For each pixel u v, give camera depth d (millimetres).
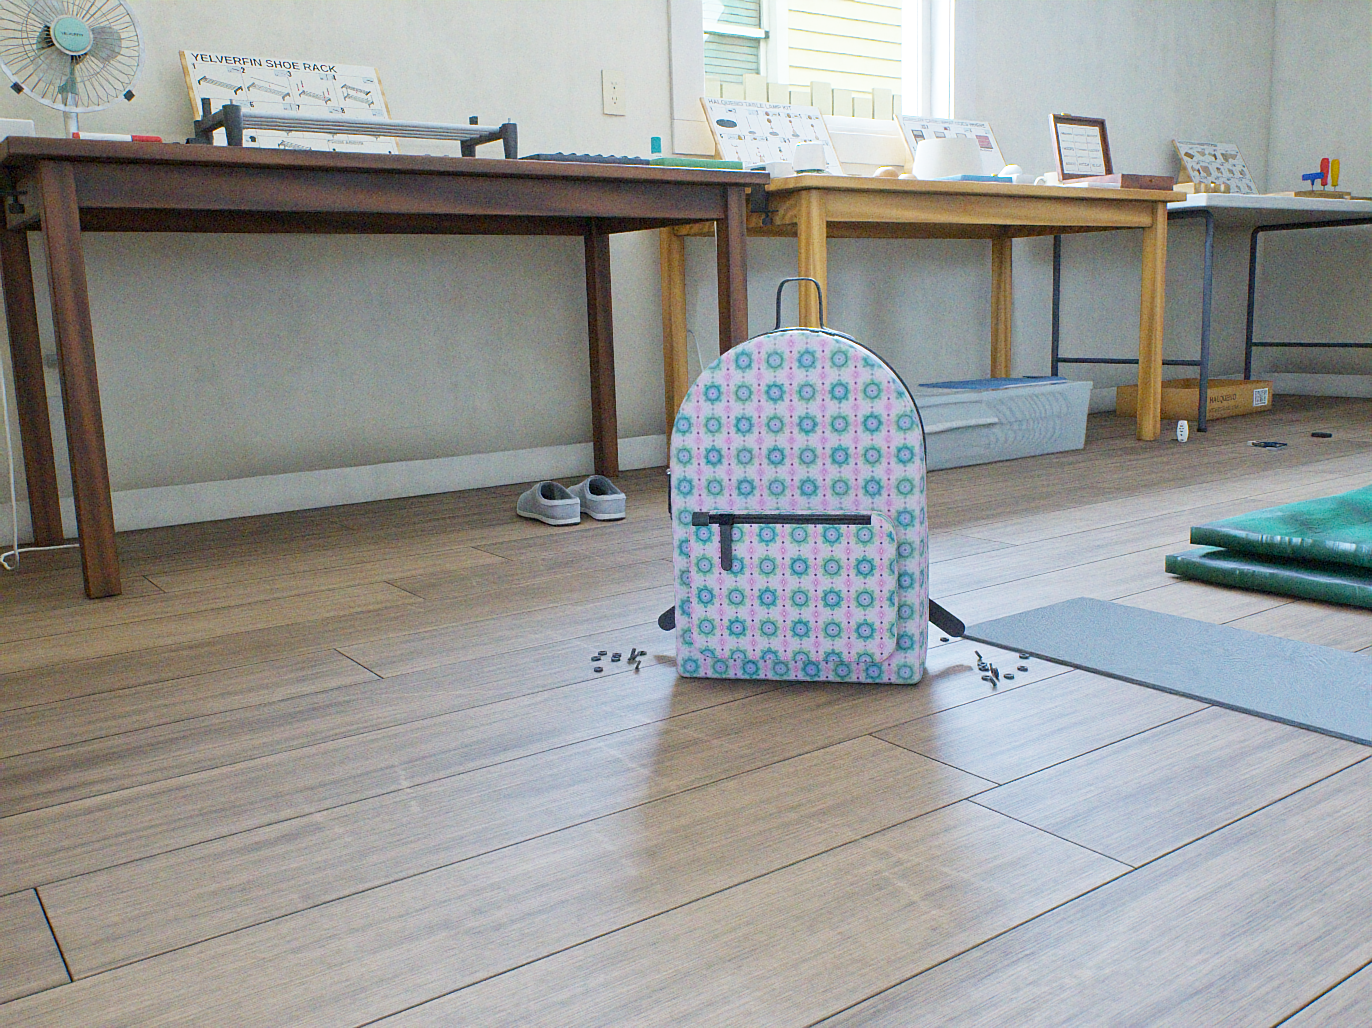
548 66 3140
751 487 1428
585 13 3183
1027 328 4355
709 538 1407
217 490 2774
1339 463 3129
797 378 1396
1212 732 1263
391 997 820
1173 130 4714
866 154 3786
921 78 4014
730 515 1392
